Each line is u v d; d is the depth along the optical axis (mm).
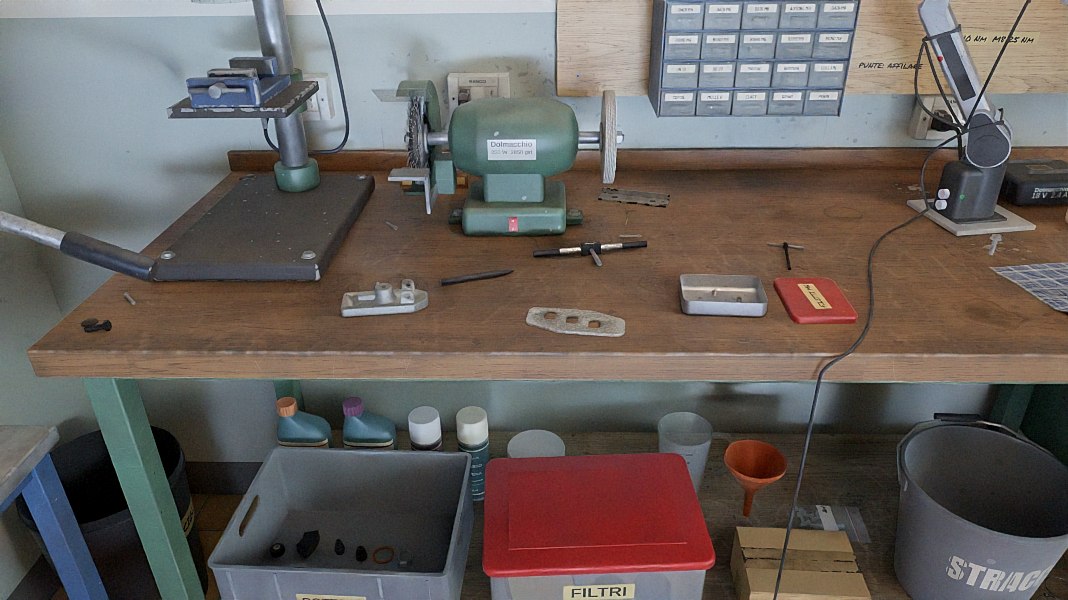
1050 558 1204
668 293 1055
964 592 1275
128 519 1430
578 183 1452
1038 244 1179
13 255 1591
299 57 1449
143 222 1626
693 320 988
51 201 1609
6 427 971
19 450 931
